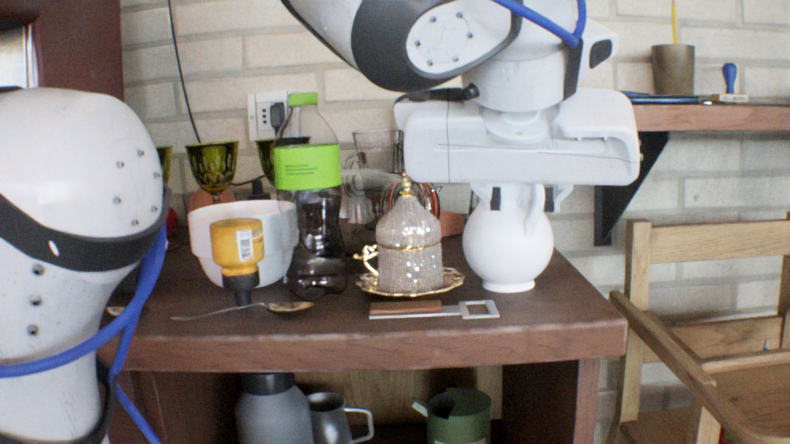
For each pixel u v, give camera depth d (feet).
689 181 3.421
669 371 3.650
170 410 2.015
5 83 2.229
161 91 3.384
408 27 1.095
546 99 1.436
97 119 0.867
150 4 3.292
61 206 0.807
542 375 2.432
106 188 0.854
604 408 3.706
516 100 1.433
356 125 3.403
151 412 1.933
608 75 3.320
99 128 0.862
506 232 1.914
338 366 1.725
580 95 1.610
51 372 0.975
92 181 0.836
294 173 1.908
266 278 2.148
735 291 3.555
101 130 0.864
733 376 2.111
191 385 2.248
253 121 3.292
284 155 1.909
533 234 1.920
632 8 3.241
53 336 0.942
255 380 2.220
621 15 3.255
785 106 2.406
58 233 0.810
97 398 1.147
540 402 2.474
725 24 3.246
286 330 1.752
